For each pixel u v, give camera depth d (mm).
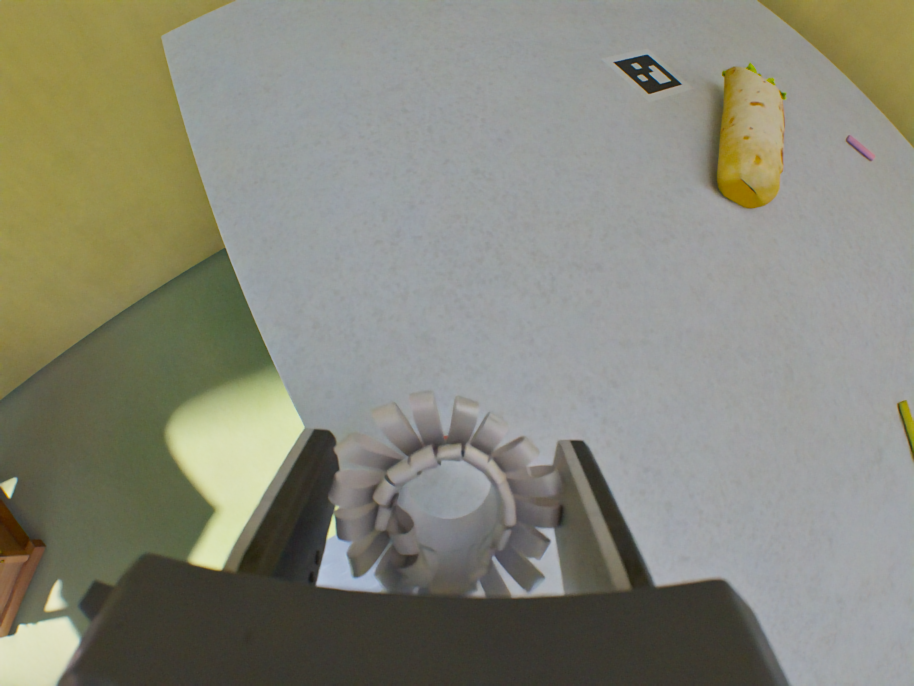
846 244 339
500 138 347
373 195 322
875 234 349
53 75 471
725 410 278
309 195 320
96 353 993
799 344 298
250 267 298
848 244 339
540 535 113
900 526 248
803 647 219
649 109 374
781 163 299
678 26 441
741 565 242
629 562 73
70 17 419
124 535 843
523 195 328
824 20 467
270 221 312
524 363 283
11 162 524
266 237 307
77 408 937
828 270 326
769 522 252
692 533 249
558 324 293
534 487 109
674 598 54
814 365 293
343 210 317
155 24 527
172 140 747
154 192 820
